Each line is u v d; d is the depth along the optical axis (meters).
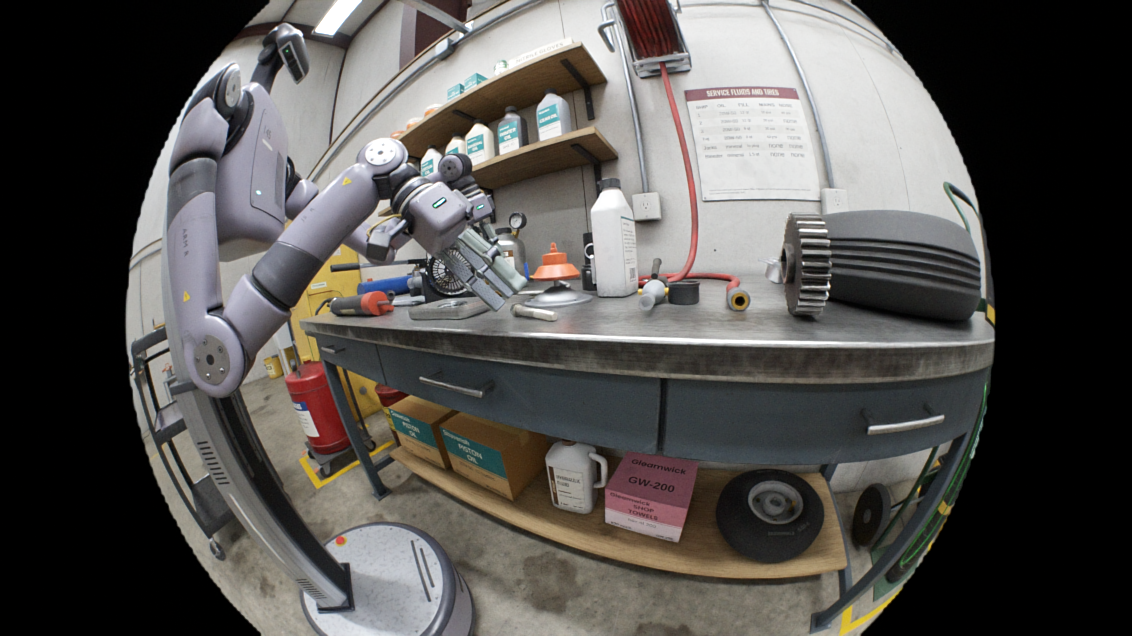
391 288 1.031
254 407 1.780
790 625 0.277
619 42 0.675
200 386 0.124
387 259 0.655
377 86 2.481
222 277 2.028
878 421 0.170
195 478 0.530
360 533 0.589
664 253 0.857
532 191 1.011
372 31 2.376
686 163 0.553
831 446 0.205
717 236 0.767
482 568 0.729
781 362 0.191
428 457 1.075
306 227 0.215
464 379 0.433
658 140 0.765
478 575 0.698
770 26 0.421
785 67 0.476
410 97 1.190
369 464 1.018
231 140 0.142
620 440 0.328
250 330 0.179
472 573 0.704
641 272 0.907
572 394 0.343
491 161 0.789
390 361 0.544
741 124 0.627
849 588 0.209
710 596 0.517
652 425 0.303
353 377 1.735
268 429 1.455
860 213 0.210
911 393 0.142
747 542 0.484
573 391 0.341
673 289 0.379
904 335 0.137
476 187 0.574
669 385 0.284
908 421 0.125
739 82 0.580
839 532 0.409
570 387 0.342
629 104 0.766
